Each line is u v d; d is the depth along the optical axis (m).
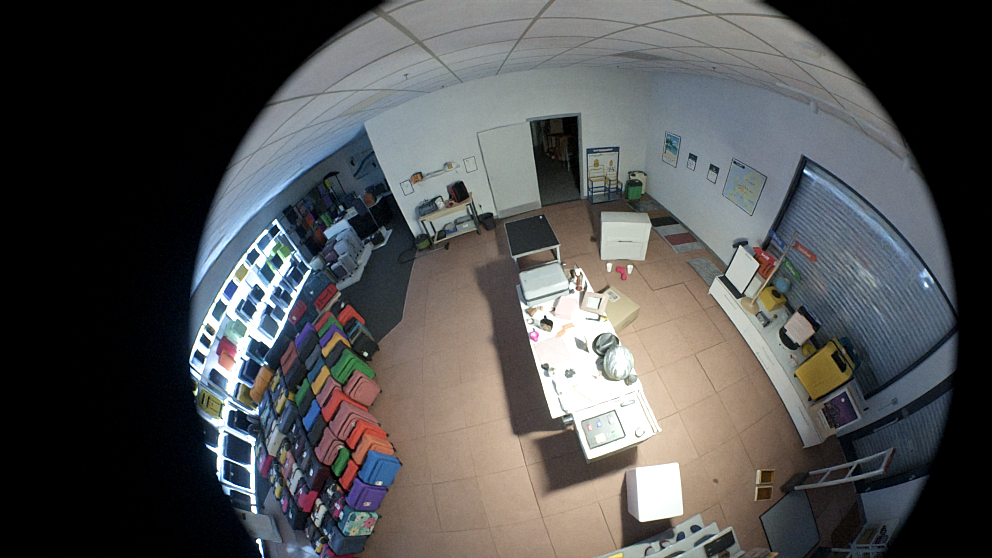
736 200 3.044
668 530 1.755
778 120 1.601
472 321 3.459
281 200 3.785
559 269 2.546
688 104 2.823
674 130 3.527
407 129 2.795
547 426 2.581
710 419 2.484
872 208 1.033
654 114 3.752
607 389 2.007
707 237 4.086
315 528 1.176
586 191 5.293
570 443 2.464
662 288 3.647
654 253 4.139
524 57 1.493
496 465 2.336
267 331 3.046
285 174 1.554
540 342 2.315
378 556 1.504
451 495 2.117
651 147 4.448
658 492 1.645
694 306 3.424
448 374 2.981
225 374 1.524
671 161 4.085
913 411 0.753
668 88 2.956
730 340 3.058
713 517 1.844
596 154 4.511
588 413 1.868
